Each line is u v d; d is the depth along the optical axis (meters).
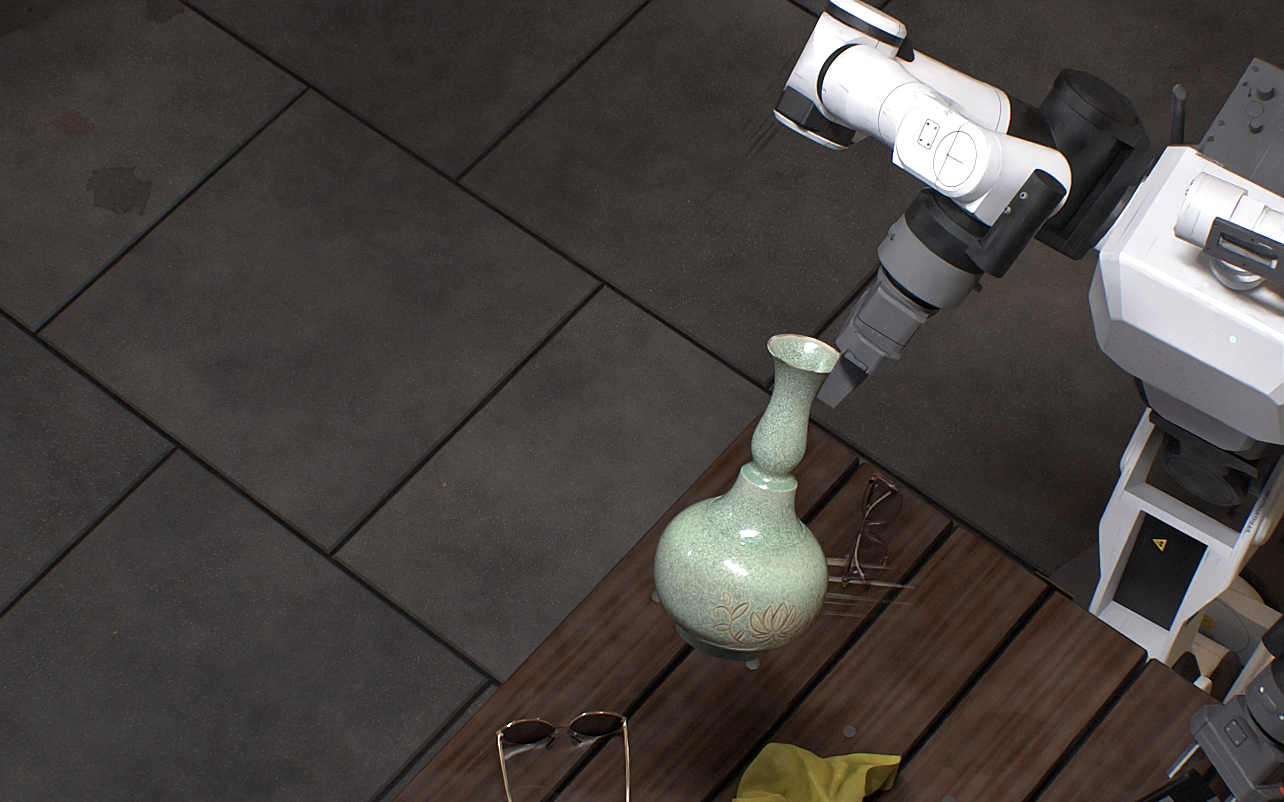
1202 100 4.553
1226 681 3.622
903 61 2.779
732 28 4.650
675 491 4.192
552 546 4.147
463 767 3.122
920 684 3.163
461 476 4.213
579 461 4.222
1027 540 4.137
